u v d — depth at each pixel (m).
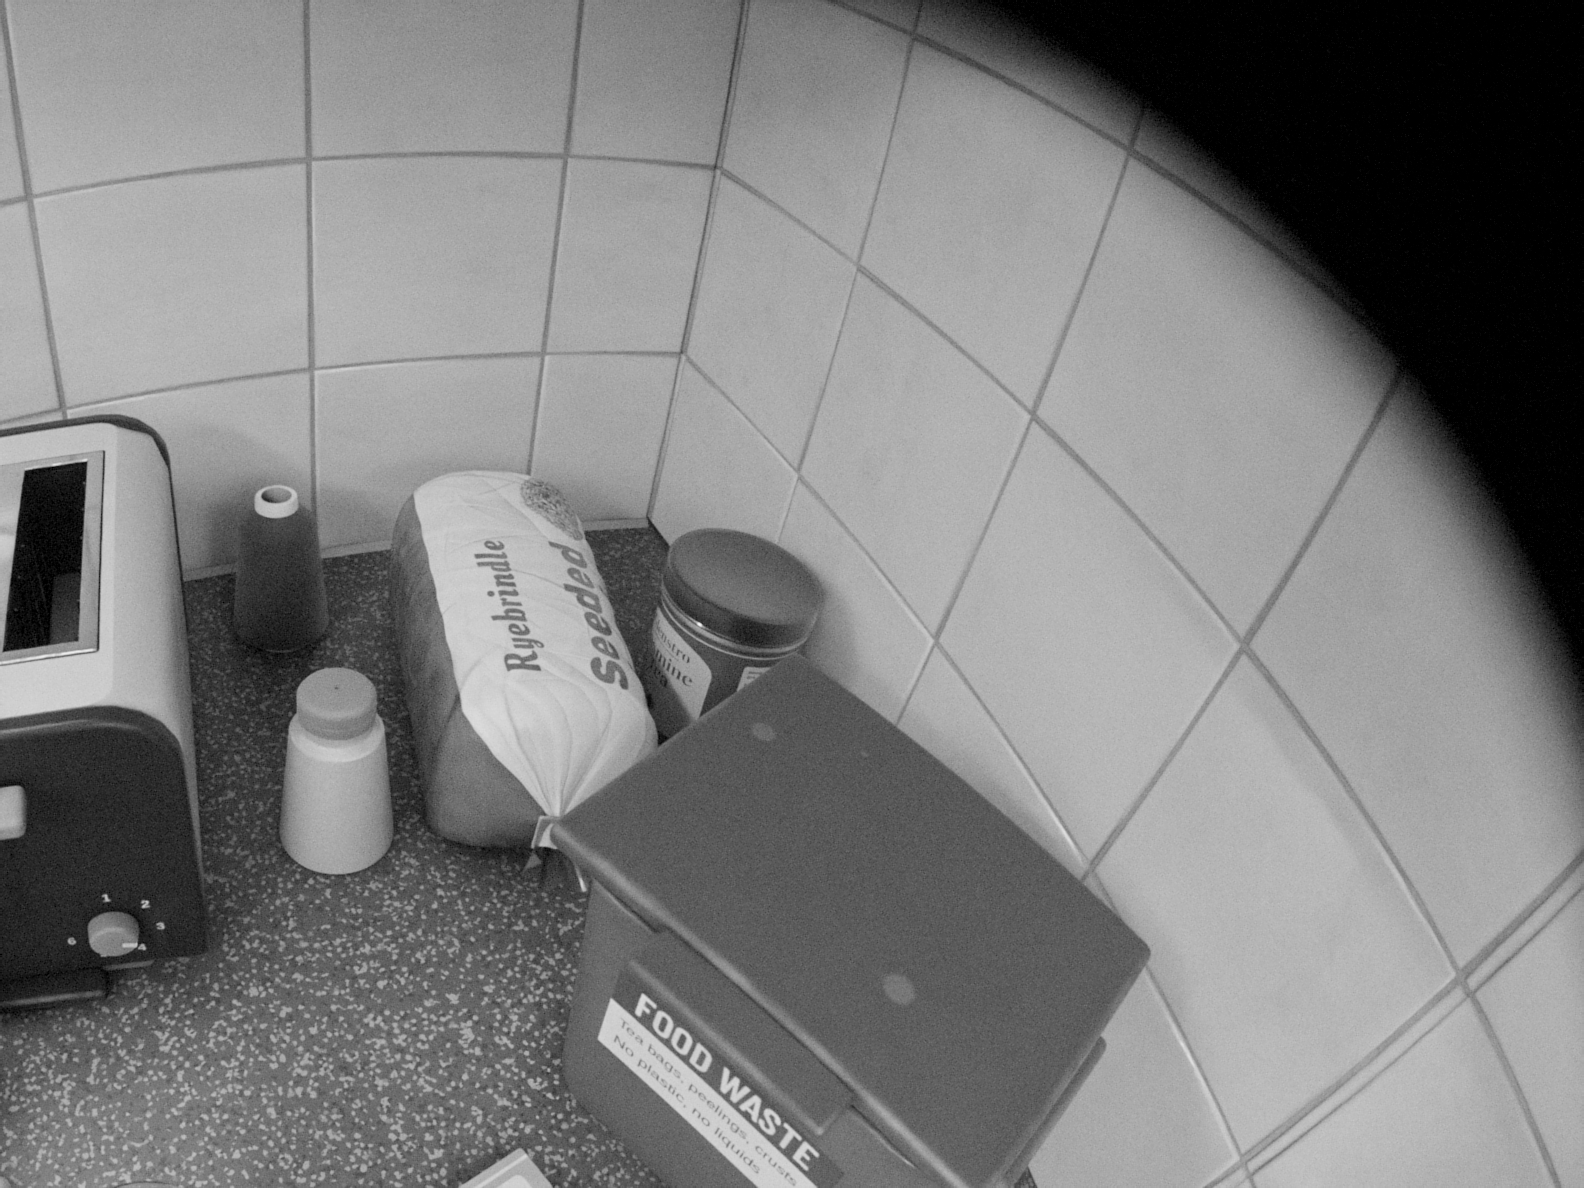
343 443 0.674
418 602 0.608
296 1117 0.582
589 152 0.490
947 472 0.456
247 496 0.699
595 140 0.482
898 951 0.403
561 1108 0.583
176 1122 0.582
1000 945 0.405
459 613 0.573
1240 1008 0.386
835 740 0.445
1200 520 0.317
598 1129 0.578
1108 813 0.437
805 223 0.459
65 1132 0.580
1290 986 0.354
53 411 0.604
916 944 0.404
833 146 0.402
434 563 0.597
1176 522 0.331
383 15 0.395
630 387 0.662
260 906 0.632
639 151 0.489
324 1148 0.575
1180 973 0.418
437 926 0.626
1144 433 0.324
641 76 0.439
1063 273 0.318
